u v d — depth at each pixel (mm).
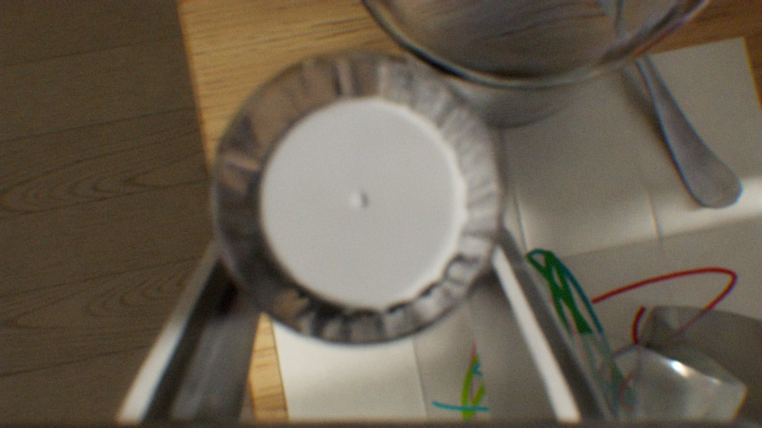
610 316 182
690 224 185
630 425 53
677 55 190
